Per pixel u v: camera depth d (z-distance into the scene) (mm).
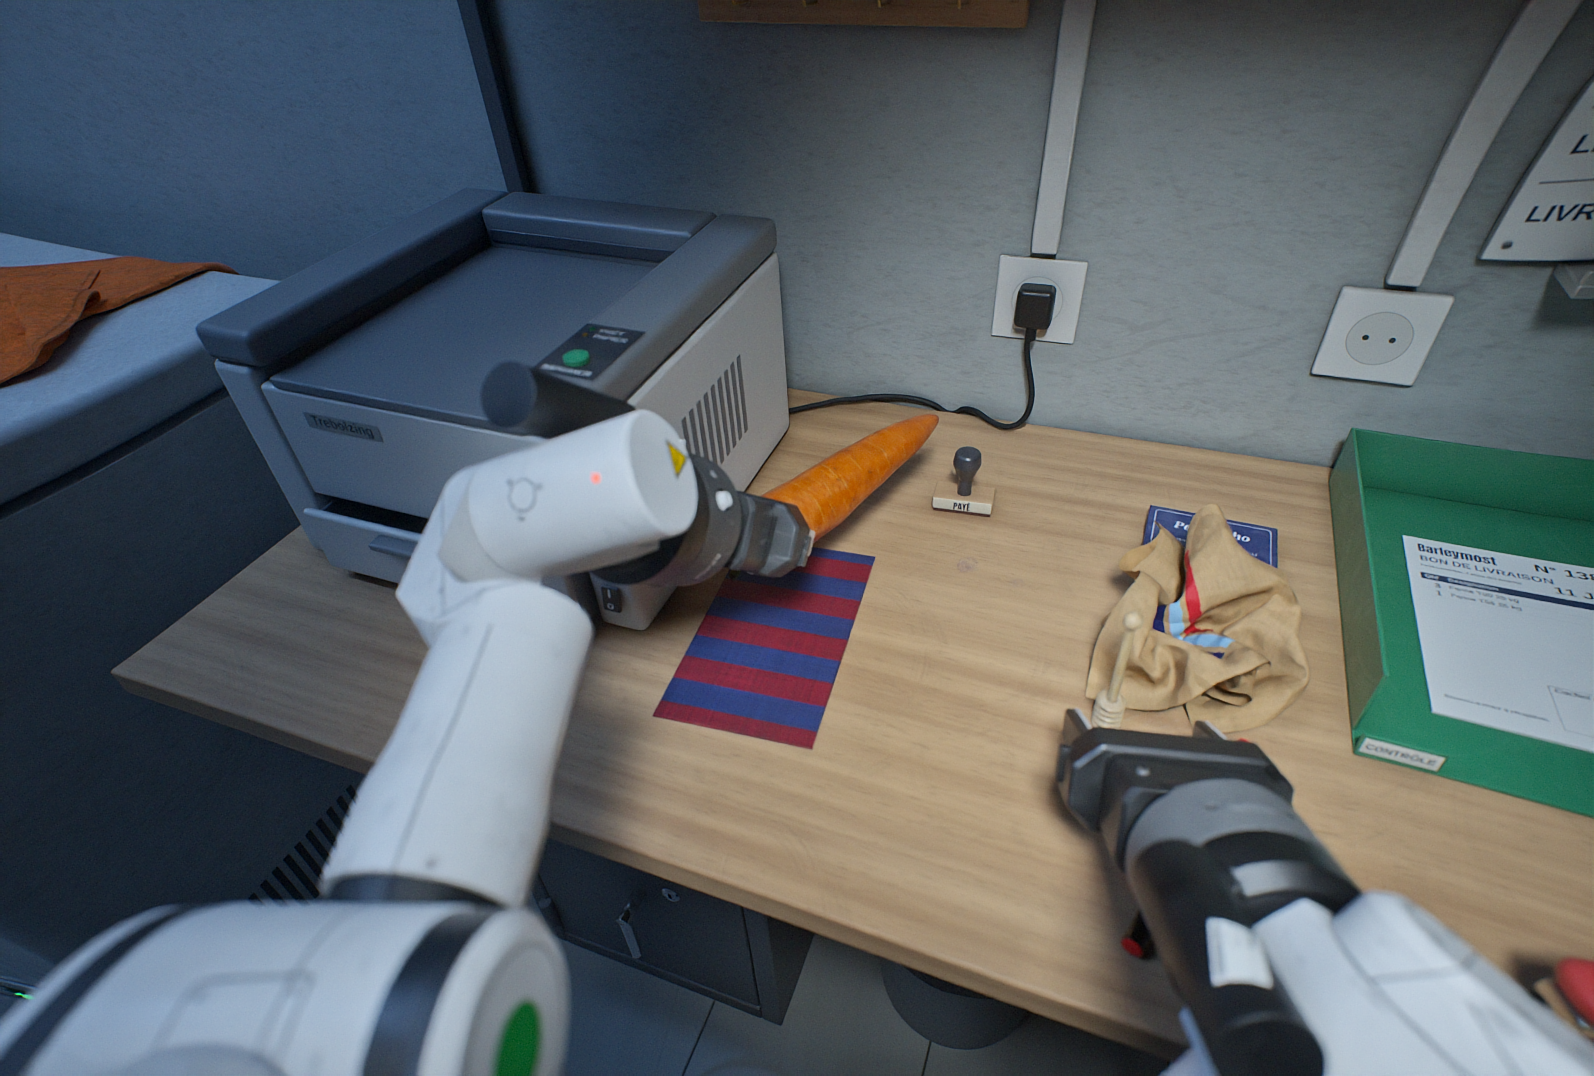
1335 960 296
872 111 804
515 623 361
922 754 612
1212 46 683
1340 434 835
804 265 925
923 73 769
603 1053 1173
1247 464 863
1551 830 553
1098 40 707
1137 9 685
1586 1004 432
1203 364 840
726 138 871
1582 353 728
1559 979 443
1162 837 396
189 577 1000
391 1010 226
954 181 816
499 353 689
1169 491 835
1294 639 613
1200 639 645
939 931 516
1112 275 818
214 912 270
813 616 721
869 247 887
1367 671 606
